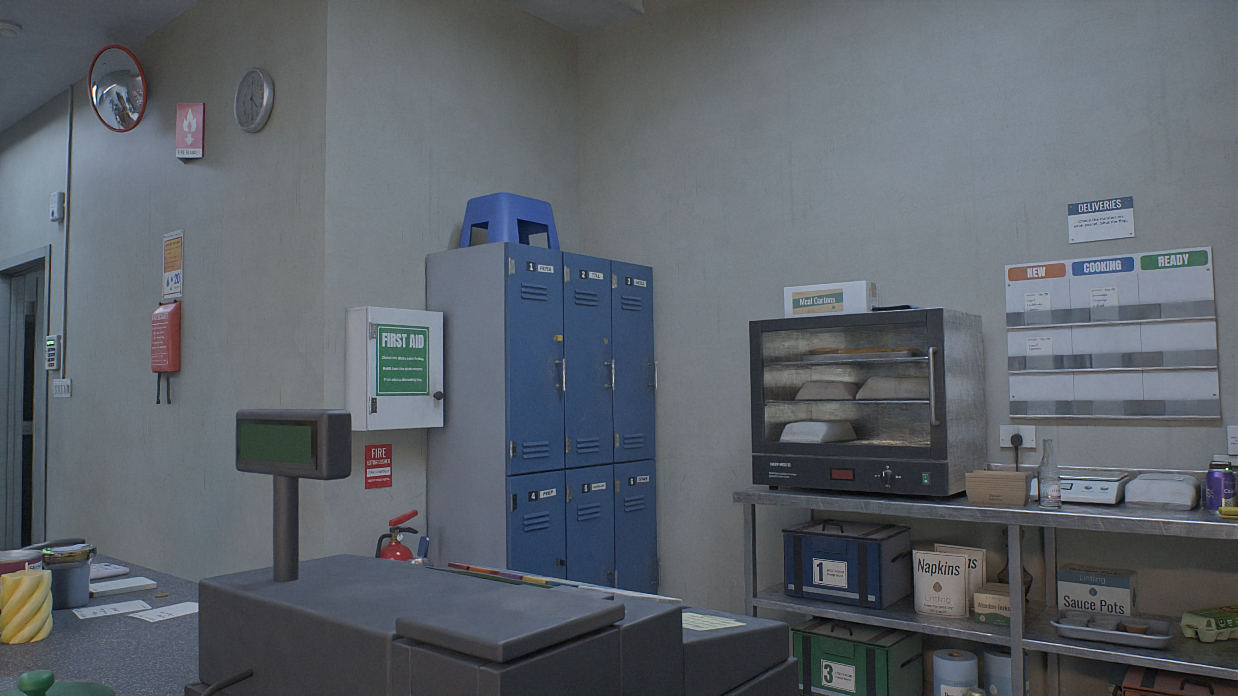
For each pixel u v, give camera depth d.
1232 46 2.511
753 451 2.936
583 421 3.369
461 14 3.590
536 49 3.948
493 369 3.110
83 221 4.495
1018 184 2.889
